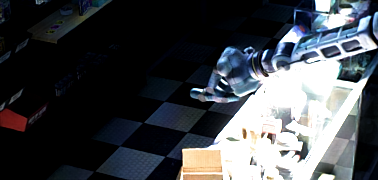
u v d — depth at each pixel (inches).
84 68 187.52
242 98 226.02
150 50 252.48
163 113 219.88
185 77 237.07
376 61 158.25
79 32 196.57
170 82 234.65
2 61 161.46
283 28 264.35
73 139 202.70
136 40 223.19
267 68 104.11
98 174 196.03
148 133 211.39
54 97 192.20
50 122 192.28
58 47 189.59
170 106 222.99
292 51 102.40
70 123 200.41
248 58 105.53
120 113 220.29
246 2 280.99
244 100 225.05
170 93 229.16
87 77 189.00
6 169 179.84
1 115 172.20
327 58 100.13
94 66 191.94
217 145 133.82
